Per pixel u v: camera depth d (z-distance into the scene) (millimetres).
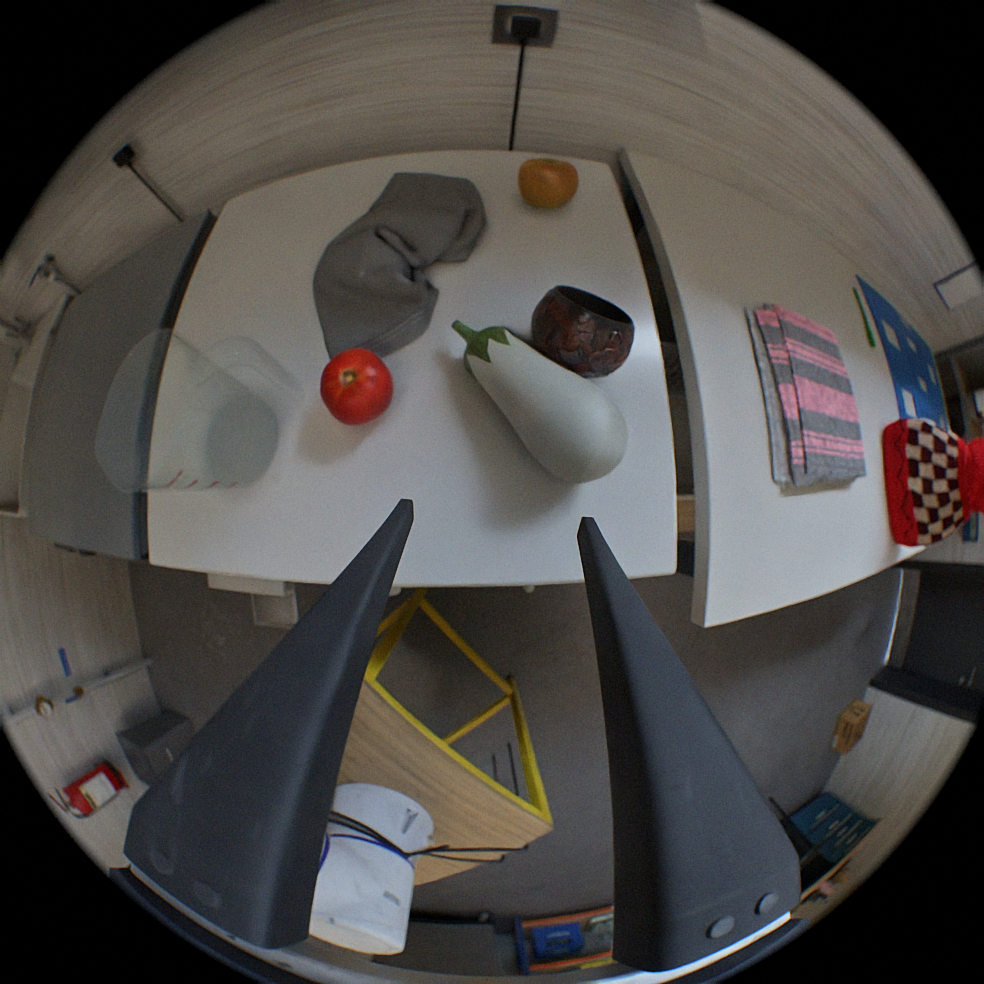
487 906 1039
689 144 299
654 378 321
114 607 922
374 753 429
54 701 329
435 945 678
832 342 317
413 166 325
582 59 180
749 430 324
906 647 1036
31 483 267
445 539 305
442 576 303
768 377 321
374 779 425
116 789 399
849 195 205
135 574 1070
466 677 1126
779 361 312
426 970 448
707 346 326
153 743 720
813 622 1197
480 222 292
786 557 319
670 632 1163
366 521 302
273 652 53
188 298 304
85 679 595
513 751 1116
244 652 1089
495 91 259
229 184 329
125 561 1052
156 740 750
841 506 328
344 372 254
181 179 253
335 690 50
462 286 317
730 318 331
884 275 337
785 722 1166
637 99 237
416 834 369
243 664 1085
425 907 1020
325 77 181
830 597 1208
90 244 229
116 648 867
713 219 342
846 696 1193
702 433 325
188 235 308
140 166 156
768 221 353
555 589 1154
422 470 307
